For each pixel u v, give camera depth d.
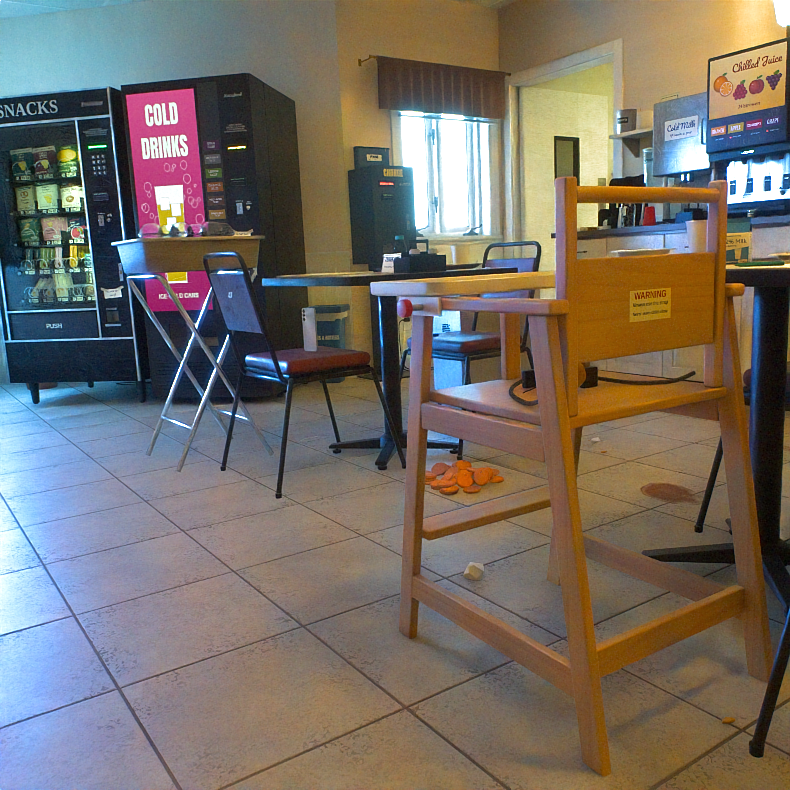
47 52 5.336
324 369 2.762
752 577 1.385
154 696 1.442
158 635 1.683
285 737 1.298
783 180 3.613
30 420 4.300
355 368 2.837
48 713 1.402
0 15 5.291
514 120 5.709
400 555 2.079
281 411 4.217
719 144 3.715
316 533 2.276
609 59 5.013
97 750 1.286
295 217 4.867
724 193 1.306
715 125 3.718
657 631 1.277
